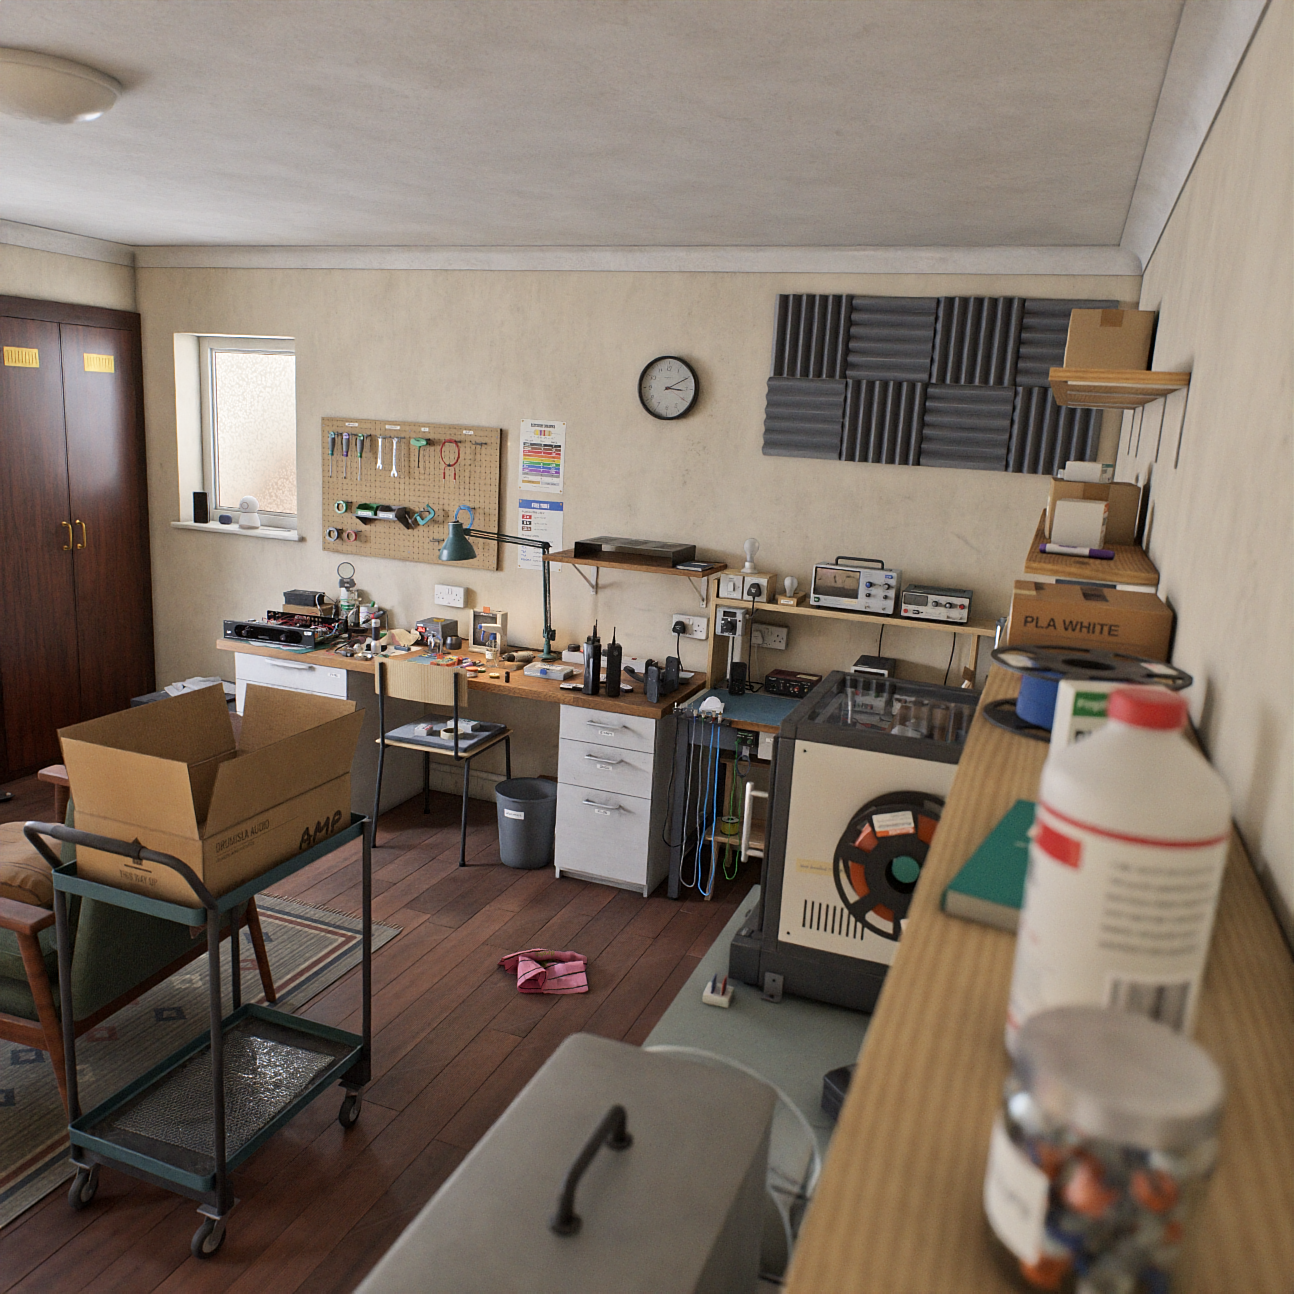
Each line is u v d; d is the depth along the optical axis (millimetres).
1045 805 495
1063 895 484
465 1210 707
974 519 3941
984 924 668
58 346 4756
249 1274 2200
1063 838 482
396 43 1946
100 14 1882
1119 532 2192
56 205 3966
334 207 3676
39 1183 2409
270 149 2853
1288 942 673
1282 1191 443
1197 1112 351
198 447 5332
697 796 4474
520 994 3305
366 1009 2627
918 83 2004
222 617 5295
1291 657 768
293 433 5180
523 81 2130
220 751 2568
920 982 594
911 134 2355
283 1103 2469
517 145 2656
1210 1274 397
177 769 2037
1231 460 1166
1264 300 1091
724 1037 1541
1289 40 1157
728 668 4388
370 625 4892
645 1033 3136
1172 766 467
